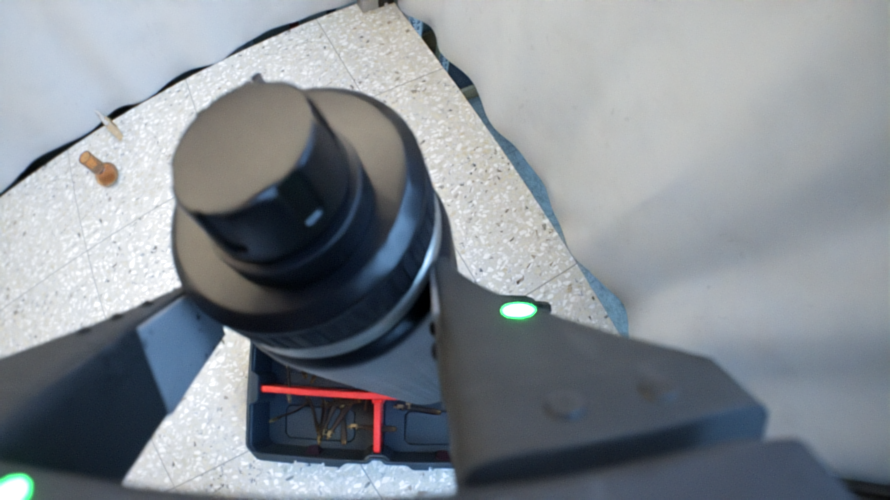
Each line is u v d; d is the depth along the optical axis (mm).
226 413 644
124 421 66
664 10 382
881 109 223
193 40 740
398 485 646
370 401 672
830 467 393
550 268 776
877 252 279
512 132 809
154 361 79
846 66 233
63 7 493
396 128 97
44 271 659
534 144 771
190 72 1216
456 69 1783
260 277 78
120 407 66
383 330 104
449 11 758
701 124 401
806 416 416
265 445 599
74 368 57
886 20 188
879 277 278
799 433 428
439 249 119
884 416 306
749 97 330
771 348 430
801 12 247
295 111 68
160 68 757
